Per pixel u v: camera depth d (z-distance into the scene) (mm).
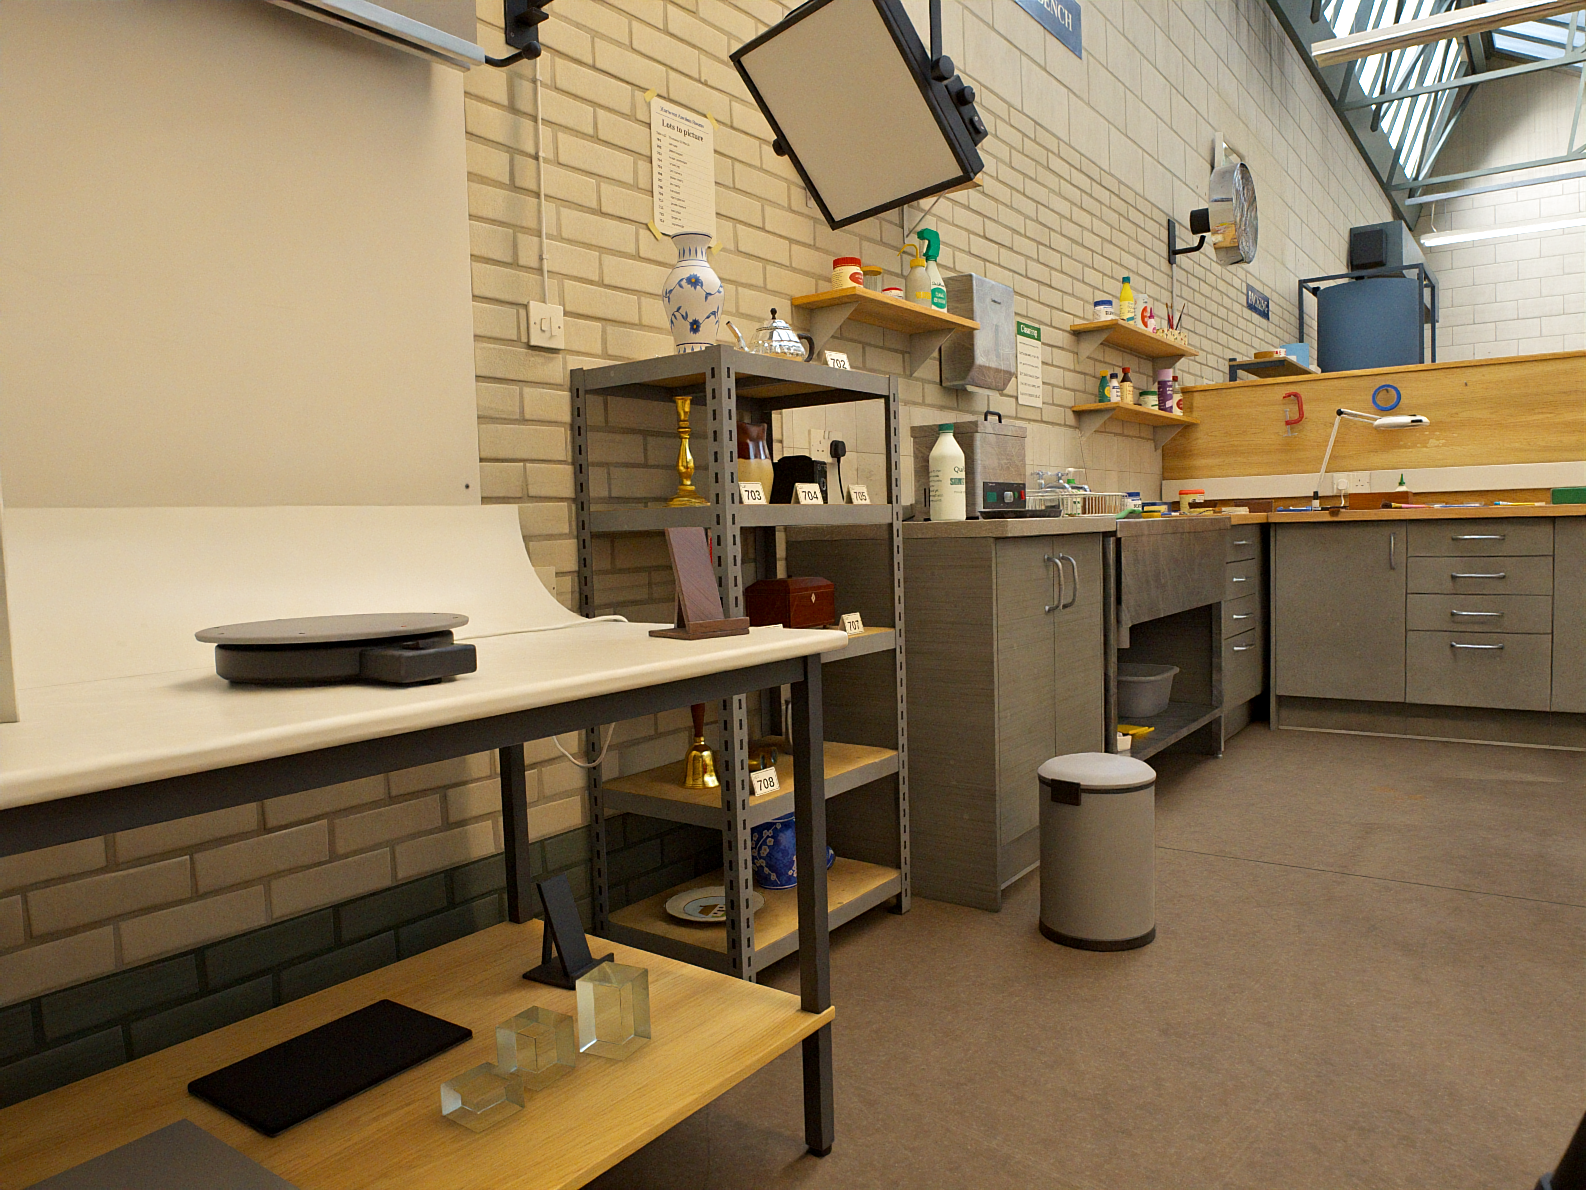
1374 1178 1413
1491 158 12077
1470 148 12193
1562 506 3744
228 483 1608
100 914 1481
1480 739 4040
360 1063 1367
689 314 2089
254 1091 1298
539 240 2100
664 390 2380
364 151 1777
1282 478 4814
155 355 1519
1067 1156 1502
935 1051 1826
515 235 2056
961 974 2140
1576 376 4156
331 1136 1217
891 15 1450
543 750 2131
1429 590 4054
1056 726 2727
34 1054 1415
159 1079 1353
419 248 1868
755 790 2092
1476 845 2815
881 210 1708
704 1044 1425
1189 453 5094
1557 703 3828
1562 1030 1788
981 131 1554
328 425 1738
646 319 2346
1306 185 7938
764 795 2097
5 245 1362
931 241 3126
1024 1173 1467
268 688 1069
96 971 1478
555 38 2119
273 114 1649
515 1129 1227
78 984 1460
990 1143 1543
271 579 1506
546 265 2116
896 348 3192
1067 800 2233
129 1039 1515
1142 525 3115
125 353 1486
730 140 2561
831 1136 1535
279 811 1695
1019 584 2533
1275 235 7117
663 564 2401
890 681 2600
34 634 1233
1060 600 2635
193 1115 1265
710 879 2473
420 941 1908
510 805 1880
